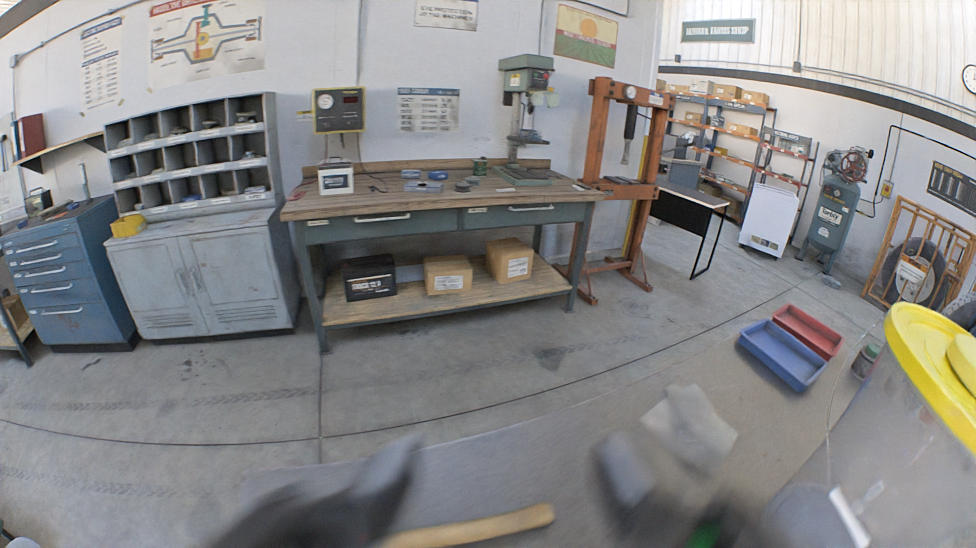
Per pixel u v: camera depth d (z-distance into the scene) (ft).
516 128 7.021
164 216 4.654
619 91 6.678
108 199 4.056
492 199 5.683
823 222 10.452
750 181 14.673
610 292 8.745
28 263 2.463
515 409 5.139
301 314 6.859
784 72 12.435
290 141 6.035
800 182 11.938
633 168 9.642
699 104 18.413
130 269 4.068
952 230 4.673
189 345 5.241
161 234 4.183
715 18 15.415
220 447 3.532
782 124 13.391
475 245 8.752
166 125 4.206
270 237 5.178
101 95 3.558
